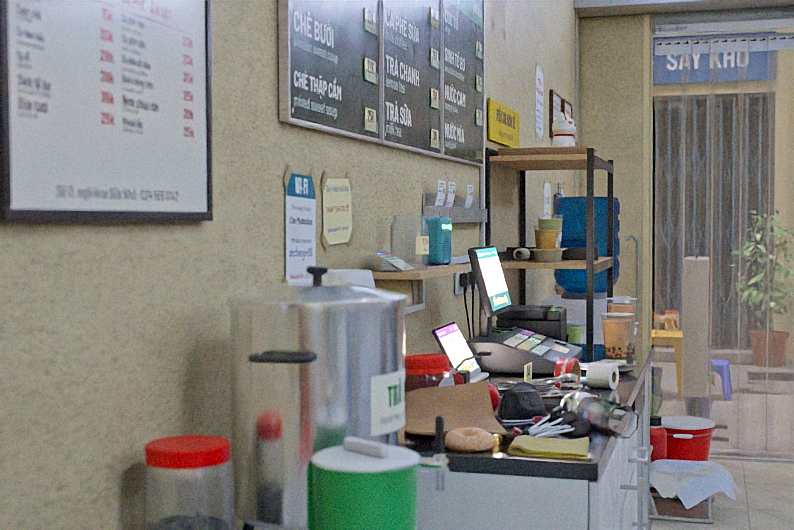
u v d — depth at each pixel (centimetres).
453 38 311.4
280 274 193.4
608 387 251.4
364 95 233.0
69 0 127.1
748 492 520.1
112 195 136.5
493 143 378.0
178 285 156.6
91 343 134.9
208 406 166.2
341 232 223.6
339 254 223.7
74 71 128.2
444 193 293.9
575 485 177.8
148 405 148.6
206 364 165.5
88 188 131.3
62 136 126.0
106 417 138.3
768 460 588.3
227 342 172.5
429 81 285.7
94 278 135.4
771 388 841.3
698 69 1003.8
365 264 240.4
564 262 365.2
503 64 394.7
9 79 115.7
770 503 499.6
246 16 178.6
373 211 245.8
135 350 145.1
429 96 285.8
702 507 493.6
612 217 417.2
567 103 551.3
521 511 180.4
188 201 156.2
